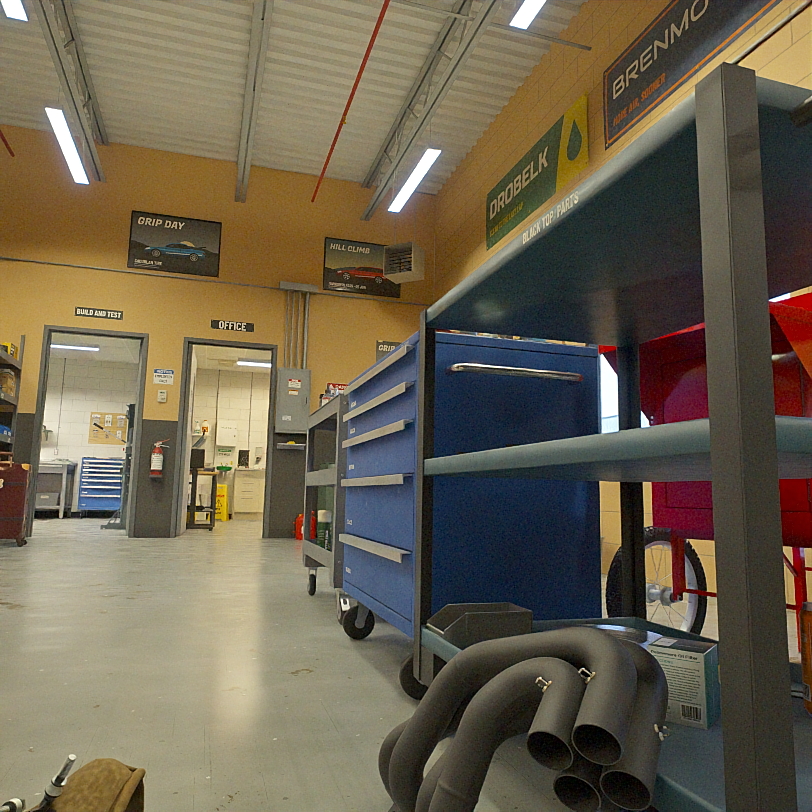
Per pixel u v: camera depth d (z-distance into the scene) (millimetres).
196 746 1217
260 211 7391
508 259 1048
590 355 1700
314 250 7521
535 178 5486
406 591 1547
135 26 5291
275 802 1003
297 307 7378
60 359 11297
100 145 6965
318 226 7572
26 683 1587
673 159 726
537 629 1444
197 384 11919
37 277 6621
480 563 1543
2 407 6381
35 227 6674
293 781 1078
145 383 6798
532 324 1423
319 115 6411
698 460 712
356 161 7278
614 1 4530
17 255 6591
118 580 3438
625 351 1620
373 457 1930
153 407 6792
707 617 2714
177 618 2442
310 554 2909
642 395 1885
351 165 7387
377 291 7682
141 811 462
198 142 7026
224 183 7309
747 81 618
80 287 6729
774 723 537
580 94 4892
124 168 7009
